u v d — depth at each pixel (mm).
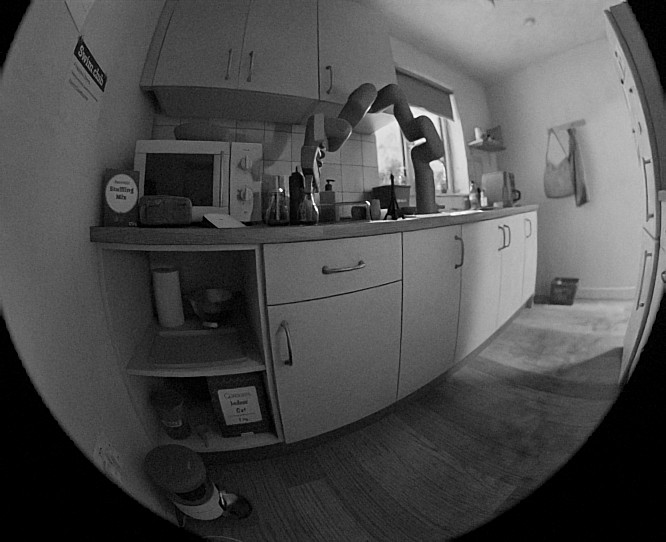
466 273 1034
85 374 233
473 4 1282
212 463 486
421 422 755
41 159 208
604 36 876
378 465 549
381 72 1250
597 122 1216
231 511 274
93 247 421
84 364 246
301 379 637
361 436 728
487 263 1138
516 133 2126
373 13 1297
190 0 809
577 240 1451
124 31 467
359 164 1492
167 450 302
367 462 573
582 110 1359
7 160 105
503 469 318
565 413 383
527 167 2022
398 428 747
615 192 1071
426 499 330
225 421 557
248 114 1153
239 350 690
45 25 121
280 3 1016
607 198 1158
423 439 645
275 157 1264
